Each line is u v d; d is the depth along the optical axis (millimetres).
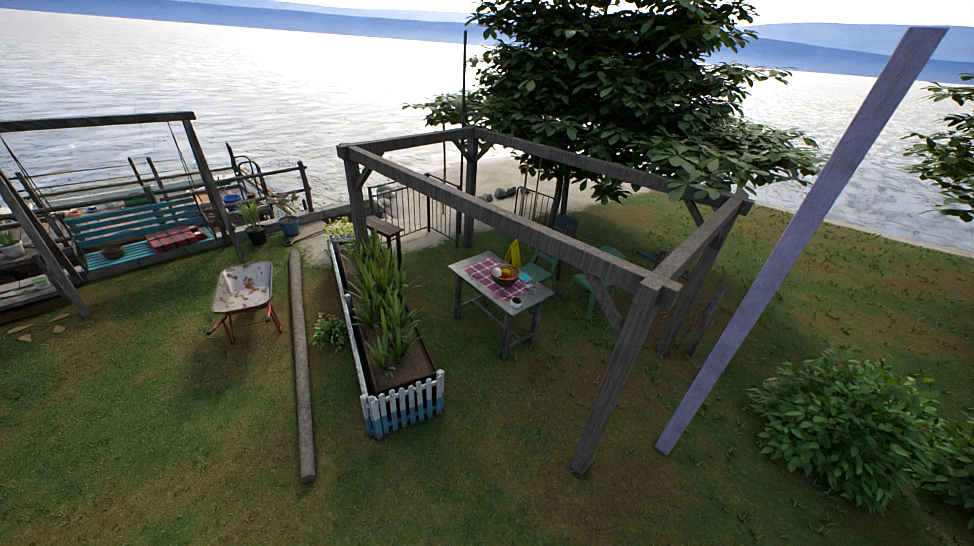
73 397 3027
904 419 2487
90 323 3766
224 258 4986
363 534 2334
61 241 4137
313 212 6092
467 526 2412
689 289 3482
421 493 2569
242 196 6692
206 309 4072
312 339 3785
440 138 4366
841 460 2650
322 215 6222
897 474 2482
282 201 5275
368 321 3321
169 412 2970
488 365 3642
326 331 3649
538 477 2721
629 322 1940
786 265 1906
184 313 3991
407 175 2950
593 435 2476
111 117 3620
